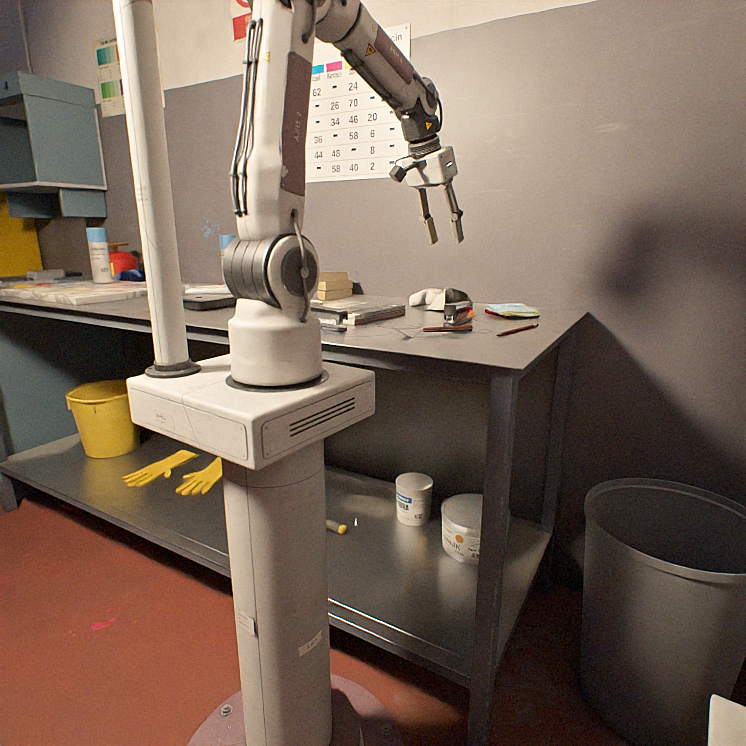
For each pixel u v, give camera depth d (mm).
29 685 1286
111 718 1199
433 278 1622
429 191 1561
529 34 1325
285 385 772
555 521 1551
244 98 713
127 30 706
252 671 884
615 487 1294
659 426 1385
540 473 1591
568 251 1399
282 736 908
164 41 1961
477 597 993
